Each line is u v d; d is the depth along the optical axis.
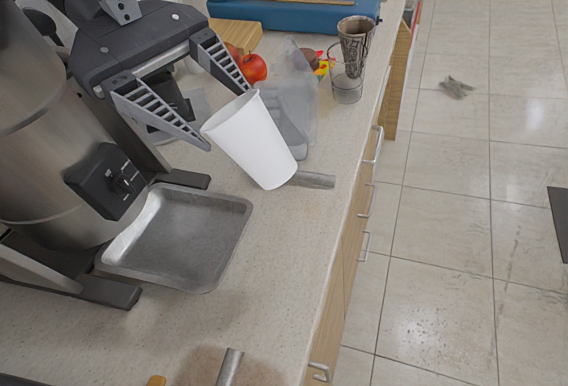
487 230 1.494
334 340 0.939
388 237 1.505
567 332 1.231
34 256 0.509
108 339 0.450
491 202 1.581
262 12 0.875
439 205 1.591
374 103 0.706
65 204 0.410
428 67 2.264
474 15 2.608
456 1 2.760
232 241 0.494
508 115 1.926
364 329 1.274
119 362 0.432
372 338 1.253
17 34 0.324
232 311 0.458
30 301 0.491
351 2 0.840
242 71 0.737
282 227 0.535
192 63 0.794
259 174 0.340
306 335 0.432
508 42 2.356
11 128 0.331
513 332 1.238
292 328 0.439
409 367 1.189
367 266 1.428
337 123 0.676
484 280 1.358
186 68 0.834
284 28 0.892
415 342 1.236
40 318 0.475
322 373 0.795
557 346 1.206
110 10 0.314
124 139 0.546
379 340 1.247
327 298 0.660
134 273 0.474
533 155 1.735
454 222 1.530
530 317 1.266
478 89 2.085
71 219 0.427
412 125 1.942
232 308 0.461
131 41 0.324
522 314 1.274
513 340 1.223
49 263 0.500
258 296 0.468
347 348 1.238
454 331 1.250
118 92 0.312
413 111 2.010
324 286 0.471
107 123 0.524
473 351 1.208
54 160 0.377
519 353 1.198
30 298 0.494
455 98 2.041
